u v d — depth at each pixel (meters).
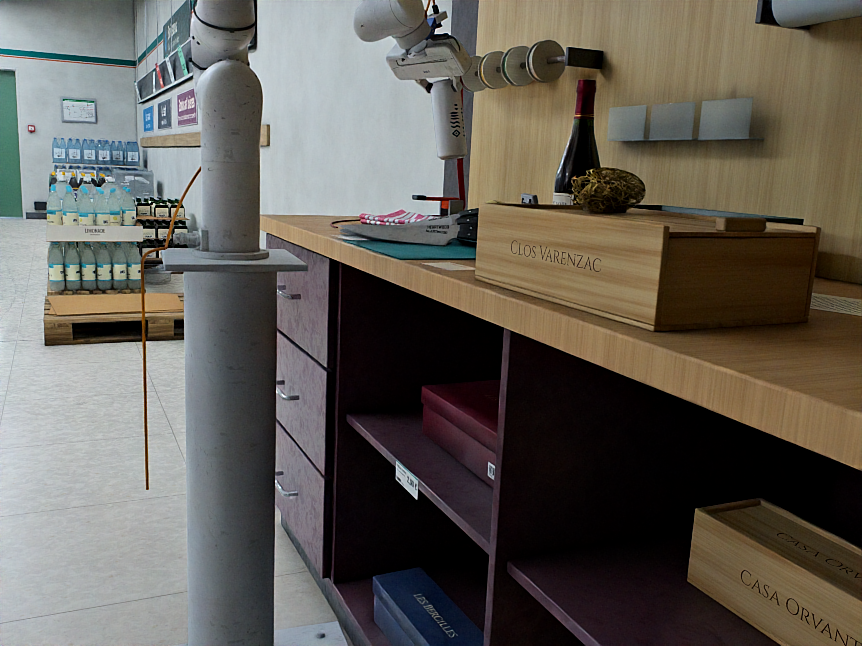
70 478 2.635
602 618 0.991
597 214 1.042
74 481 2.612
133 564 2.105
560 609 1.009
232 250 1.317
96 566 2.087
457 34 2.509
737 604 1.010
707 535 1.053
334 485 1.780
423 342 1.793
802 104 1.341
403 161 2.942
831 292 1.152
